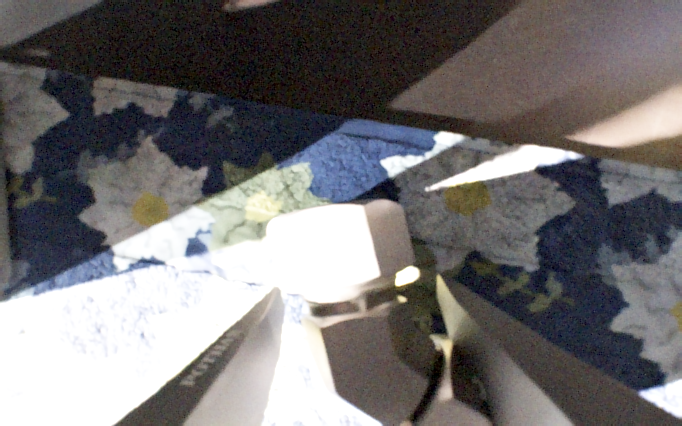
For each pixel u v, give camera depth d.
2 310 0.116
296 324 0.109
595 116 0.115
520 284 0.107
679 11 0.117
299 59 0.124
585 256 0.106
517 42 0.120
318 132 0.116
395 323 0.079
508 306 0.106
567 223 0.108
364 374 0.075
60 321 0.114
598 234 0.107
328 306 0.079
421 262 0.109
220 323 0.111
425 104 0.119
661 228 0.106
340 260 0.074
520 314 0.106
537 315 0.105
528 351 0.056
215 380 0.057
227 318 0.111
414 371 0.074
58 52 0.130
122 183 0.118
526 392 0.052
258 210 0.114
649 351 0.102
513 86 0.118
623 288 0.105
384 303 0.080
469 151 0.112
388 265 0.077
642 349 0.102
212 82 0.125
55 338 0.114
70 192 0.119
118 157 0.120
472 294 0.077
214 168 0.117
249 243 0.113
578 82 0.117
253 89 0.124
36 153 0.122
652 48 0.117
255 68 0.125
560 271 0.106
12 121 0.124
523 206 0.109
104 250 0.116
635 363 0.102
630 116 0.114
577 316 0.104
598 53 0.118
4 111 0.124
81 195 0.119
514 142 0.116
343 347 0.075
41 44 0.131
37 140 0.122
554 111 0.116
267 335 0.079
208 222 0.115
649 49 0.117
